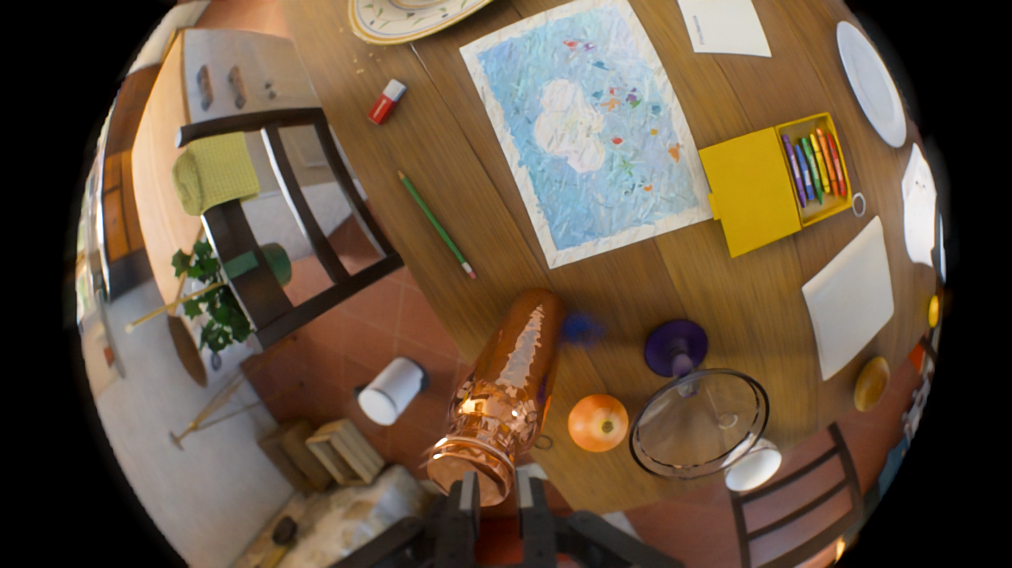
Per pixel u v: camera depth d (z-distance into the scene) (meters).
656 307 0.410
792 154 0.296
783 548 1.437
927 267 0.236
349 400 1.718
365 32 0.357
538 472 1.553
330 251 0.560
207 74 0.531
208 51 0.566
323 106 0.430
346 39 0.389
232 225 0.416
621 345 0.436
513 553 1.442
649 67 0.324
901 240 0.265
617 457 0.495
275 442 1.913
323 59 0.406
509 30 0.345
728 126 0.322
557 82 0.355
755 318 0.380
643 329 0.422
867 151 0.258
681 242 0.379
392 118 0.414
